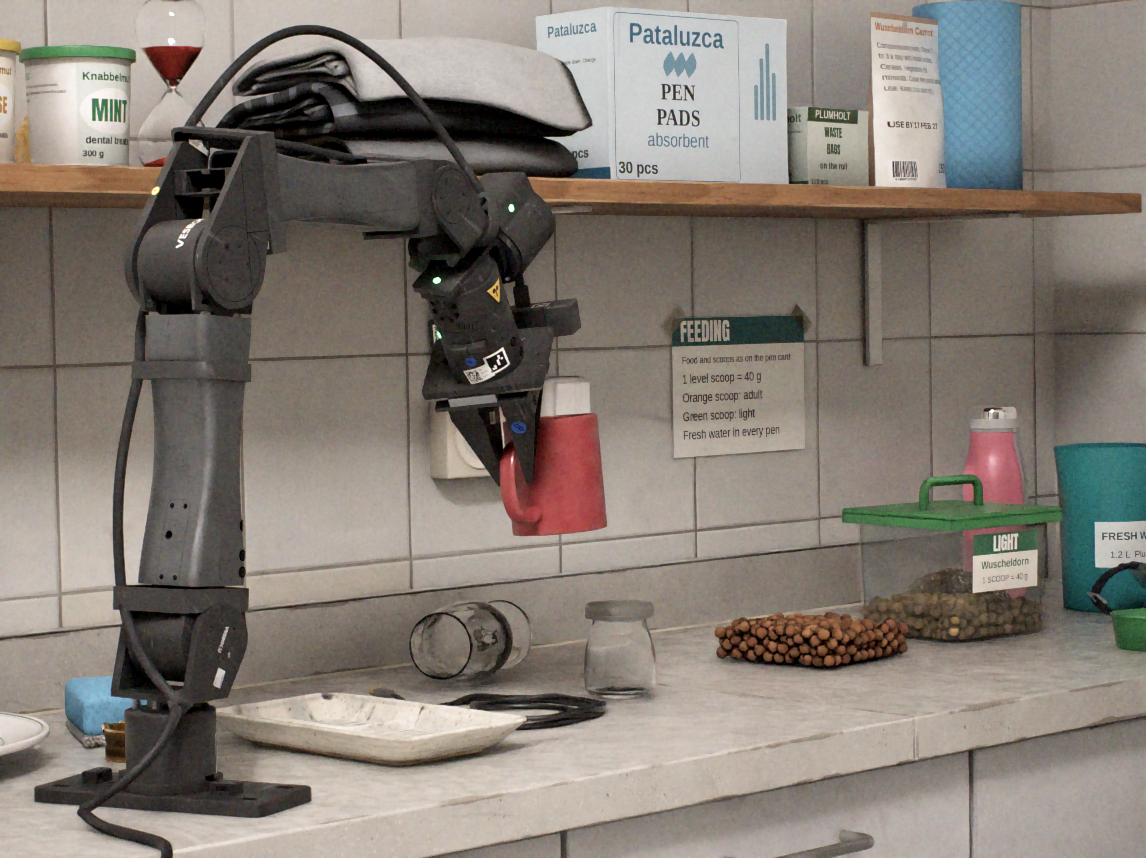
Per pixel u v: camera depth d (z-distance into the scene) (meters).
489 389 2.196
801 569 3.025
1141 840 2.517
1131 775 2.504
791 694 2.396
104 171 2.116
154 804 1.888
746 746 2.121
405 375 2.653
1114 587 2.966
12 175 2.060
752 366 2.989
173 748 1.893
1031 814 2.402
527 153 2.465
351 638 2.587
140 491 2.444
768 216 2.963
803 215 2.949
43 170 2.078
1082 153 3.325
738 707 2.325
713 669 2.568
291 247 2.555
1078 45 3.323
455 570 2.702
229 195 1.912
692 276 2.925
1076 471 2.974
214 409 1.911
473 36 2.705
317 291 2.577
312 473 2.577
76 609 2.400
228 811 1.863
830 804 2.217
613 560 2.852
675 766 2.064
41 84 2.192
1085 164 3.323
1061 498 3.004
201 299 1.902
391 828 1.873
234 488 1.927
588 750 2.114
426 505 2.675
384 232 2.137
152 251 1.920
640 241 2.871
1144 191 3.262
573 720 2.247
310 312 2.572
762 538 3.009
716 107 2.692
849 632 2.567
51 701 2.360
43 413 2.373
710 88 2.687
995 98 2.980
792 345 3.033
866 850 2.249
